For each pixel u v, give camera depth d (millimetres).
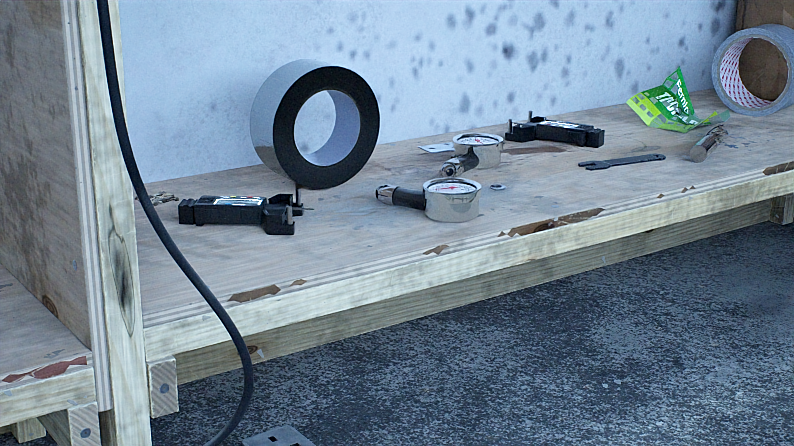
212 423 1112
